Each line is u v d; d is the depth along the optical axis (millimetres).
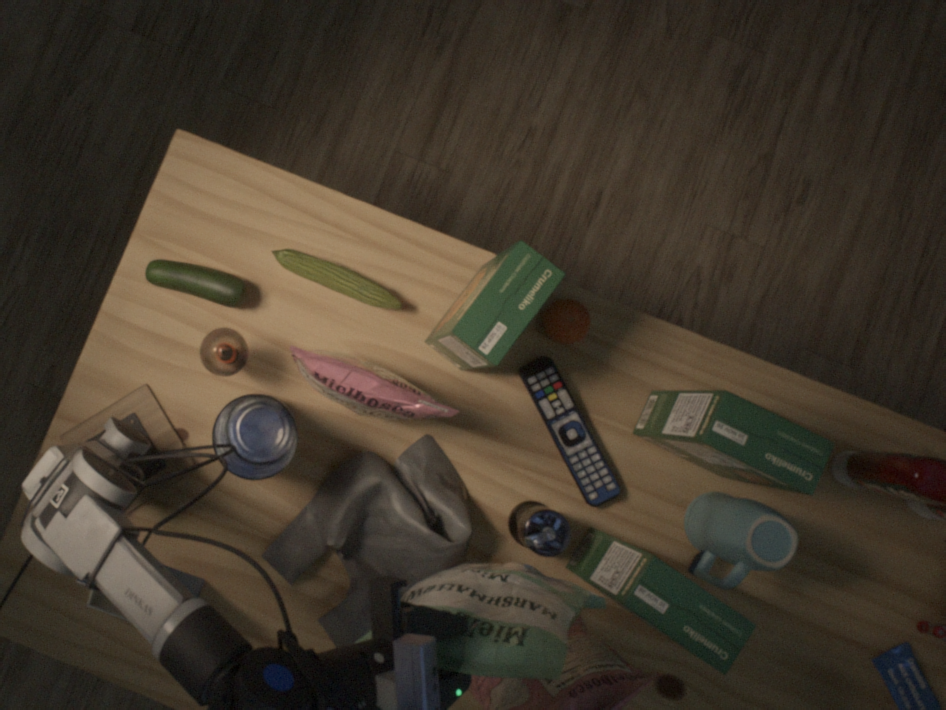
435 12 2065
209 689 623
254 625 1161
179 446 1173
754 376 1188
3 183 2032
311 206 1212
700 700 1150
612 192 2024
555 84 2048
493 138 2037
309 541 1156
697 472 1177
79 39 2062
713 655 957
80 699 1926
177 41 2061
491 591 845
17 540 1172
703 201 2022
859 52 2052
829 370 1985
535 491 1175
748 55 2053
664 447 1162
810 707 1149
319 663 591
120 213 2024
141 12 2068
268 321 1197
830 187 2023
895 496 1078
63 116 2046
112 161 2035
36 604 1164
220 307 1199
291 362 1192
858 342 1991
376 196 2026
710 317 1997
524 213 2021
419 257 1205
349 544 1137
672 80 2048
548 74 2050
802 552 1167
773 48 2054
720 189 2024
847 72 2048
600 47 2056
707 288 2003
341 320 1197
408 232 1208
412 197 2025
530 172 2029
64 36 2063
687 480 1176
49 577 1168
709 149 2033
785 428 978
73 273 2012
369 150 2036
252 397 1185
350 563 1161
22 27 2065
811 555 1166
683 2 2065
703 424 995
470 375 1190
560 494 1175
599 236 2015
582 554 1139
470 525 1105
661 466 1178
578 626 1109
